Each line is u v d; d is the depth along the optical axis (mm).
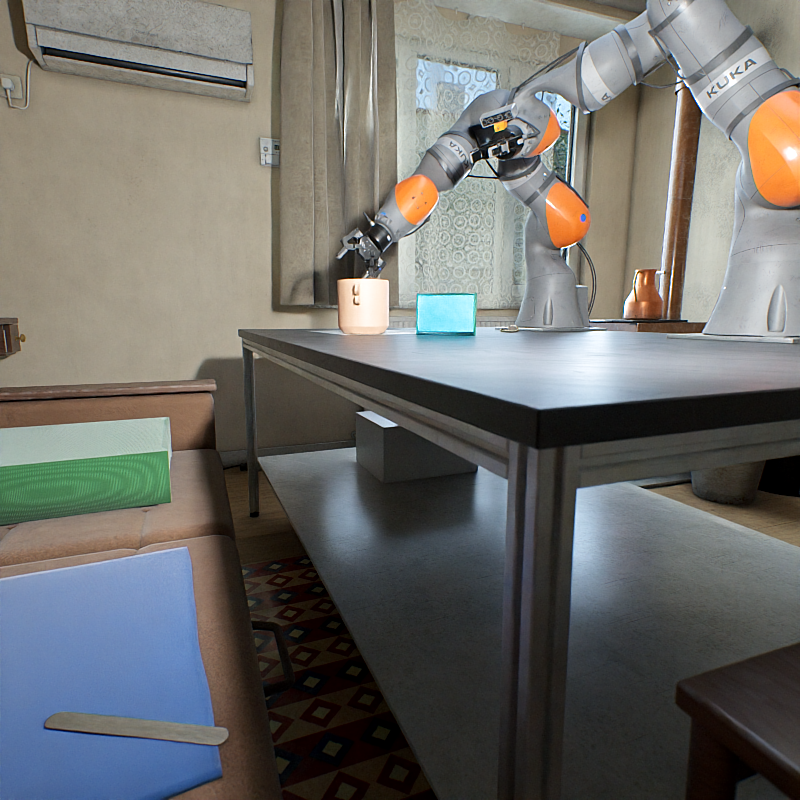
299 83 2226
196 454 1417
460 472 1805
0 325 2056
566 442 335
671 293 2742
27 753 461
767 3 2529
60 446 1072
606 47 1204
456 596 1023
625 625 933
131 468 1013
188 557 815
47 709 510
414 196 1492
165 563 796
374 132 2337
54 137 2206
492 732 695
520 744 383
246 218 2521
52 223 2247
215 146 2426
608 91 1249
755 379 470
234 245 2519
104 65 2124
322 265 2369
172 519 972
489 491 1625
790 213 1149
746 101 1079
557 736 387
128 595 709
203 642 611
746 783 628
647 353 776
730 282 1175
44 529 931
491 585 1065
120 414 1423
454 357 703
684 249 2704
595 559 1180
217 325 2547
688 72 1132
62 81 2188
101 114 2252
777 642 893
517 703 396
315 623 1312
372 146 2375
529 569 359
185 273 2461
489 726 705
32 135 2179
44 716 501
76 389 1378
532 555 354
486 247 2850
